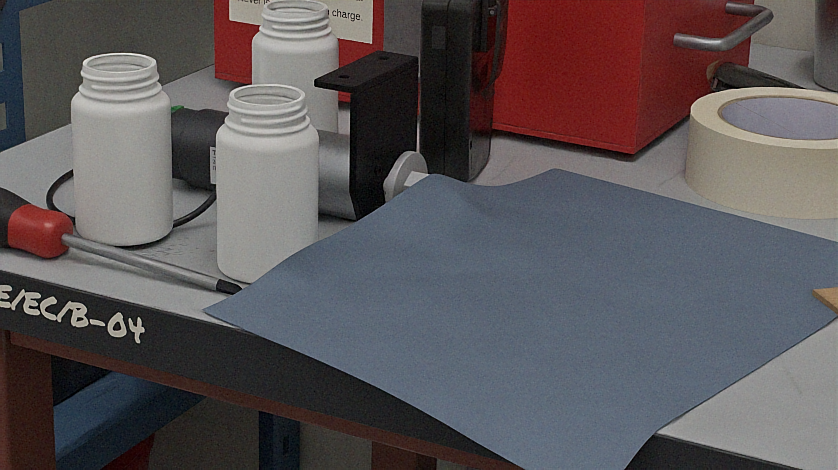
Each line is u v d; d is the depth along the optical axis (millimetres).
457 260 902
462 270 895
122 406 1378
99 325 863
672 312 854
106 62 910
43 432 1014
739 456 727
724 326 841
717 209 986
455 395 773
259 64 1014
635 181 1025
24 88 1646
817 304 865
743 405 767
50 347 959
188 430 1679
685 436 740
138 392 1400
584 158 1059
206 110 985
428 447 865
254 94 877
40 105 1643
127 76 882
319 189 941
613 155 1066
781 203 974
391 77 929
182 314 840
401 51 1084
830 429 749
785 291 879
